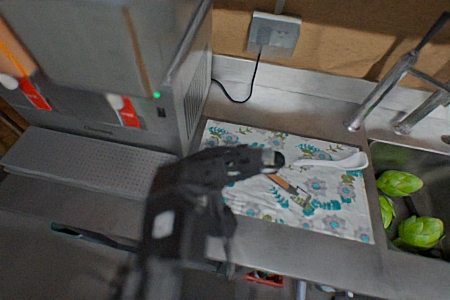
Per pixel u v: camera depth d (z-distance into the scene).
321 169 0.594
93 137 0.559
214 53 0.701
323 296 1.221
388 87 0.539
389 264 0.479
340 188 0.567
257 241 0.492
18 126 1.429
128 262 1.266
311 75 0.686
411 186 0.674
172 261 0.200
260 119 0.681
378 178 0.750
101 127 0.510
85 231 0.794
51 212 0.505
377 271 0.471
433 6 0.498
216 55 0.698
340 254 0.485
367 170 0.602
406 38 0.562
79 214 0.505
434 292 0.455
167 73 0.353
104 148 0.561
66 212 0.506
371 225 0.522
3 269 1.220
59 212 0.505
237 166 0.354
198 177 0.273
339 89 0.707
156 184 0.263
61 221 0.495
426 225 0.610
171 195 0.240
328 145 0.637
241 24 0.619
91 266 1.247
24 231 1.328
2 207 0.506
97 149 0.529
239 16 0.602
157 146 0.530
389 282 0.461
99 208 0.514
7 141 1.461
